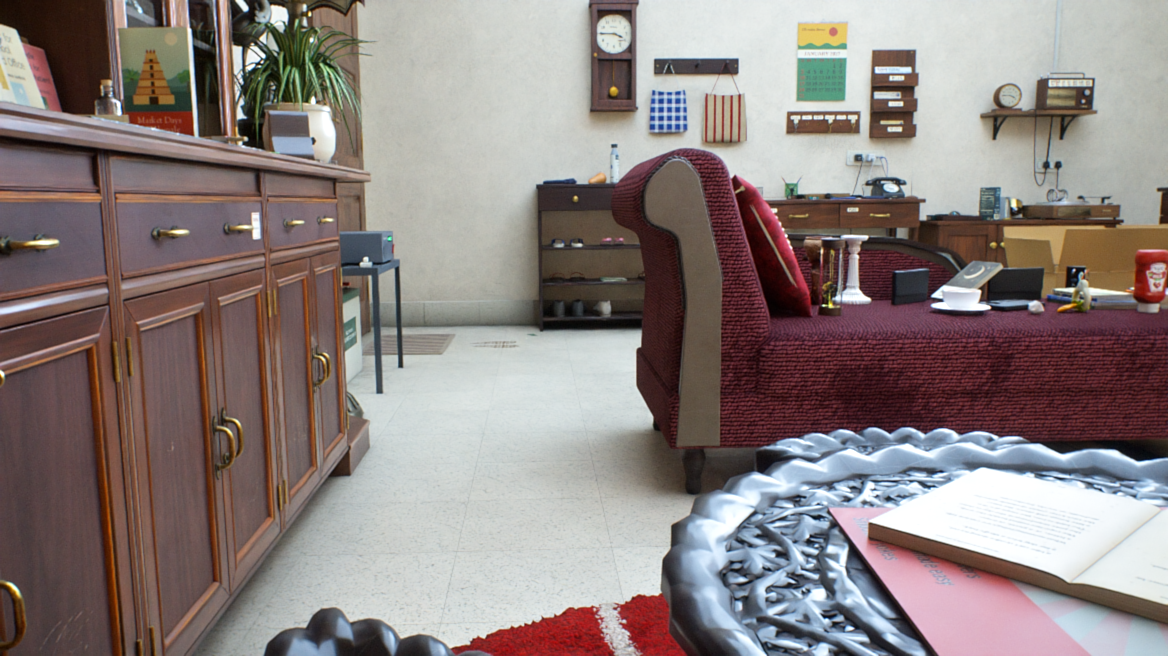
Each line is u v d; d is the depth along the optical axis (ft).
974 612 1.882
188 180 4.481
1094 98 18.063
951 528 2.246
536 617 5.324
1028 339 7.325
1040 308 7.844
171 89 5.051
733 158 17.902
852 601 1.978
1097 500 2.445
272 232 5.830
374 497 7.535
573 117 17.646
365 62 17.319
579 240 17.645
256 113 7.508
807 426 7.344
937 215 17.269
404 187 17.688
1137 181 18.344
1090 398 7.421
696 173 7.042
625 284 17.138
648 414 10.396
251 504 5.404
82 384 3.422
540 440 9.299
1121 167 18.288
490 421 10.130
